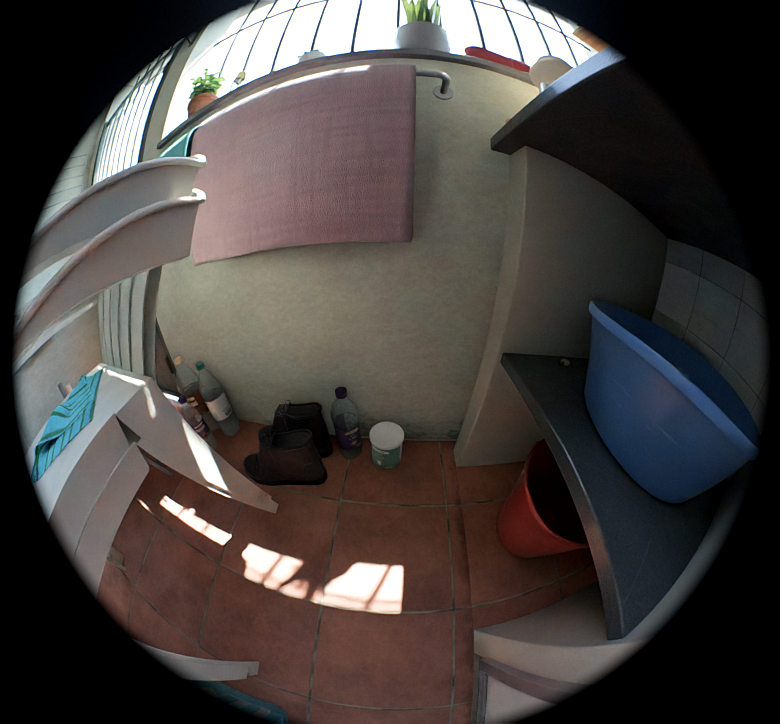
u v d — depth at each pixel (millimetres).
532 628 111
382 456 580
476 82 177
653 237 201
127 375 178
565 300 333
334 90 160
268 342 543
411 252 416
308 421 548
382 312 489
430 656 148
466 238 392
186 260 408
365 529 450
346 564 362
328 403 646
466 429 567
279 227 300
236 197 260
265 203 274
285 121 190
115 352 185
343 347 541
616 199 196
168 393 729
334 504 506
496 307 411
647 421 113
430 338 517
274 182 255
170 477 430
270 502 444
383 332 515
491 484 555
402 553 395
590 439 200
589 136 93
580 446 195
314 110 184
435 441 714
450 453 668
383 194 275
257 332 528
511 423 510
